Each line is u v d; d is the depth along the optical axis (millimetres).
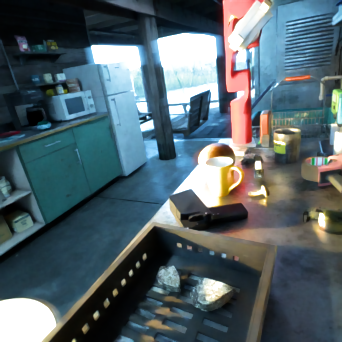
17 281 1764
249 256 459
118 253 1896
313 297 413
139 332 393
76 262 1866
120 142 3100
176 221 675
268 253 424
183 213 609
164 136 3627
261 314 325
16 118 2364
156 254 553
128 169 3277
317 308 395
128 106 3218
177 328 395
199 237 500
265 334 368
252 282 452
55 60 2864
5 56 2401
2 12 2376
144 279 493
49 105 2612
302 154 995
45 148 2217
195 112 4537
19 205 2326
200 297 410
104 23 4365
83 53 3303
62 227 2359
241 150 1070
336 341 347
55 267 1846
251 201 718
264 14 537
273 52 2831
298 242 537
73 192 2525
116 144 3100
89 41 3362
